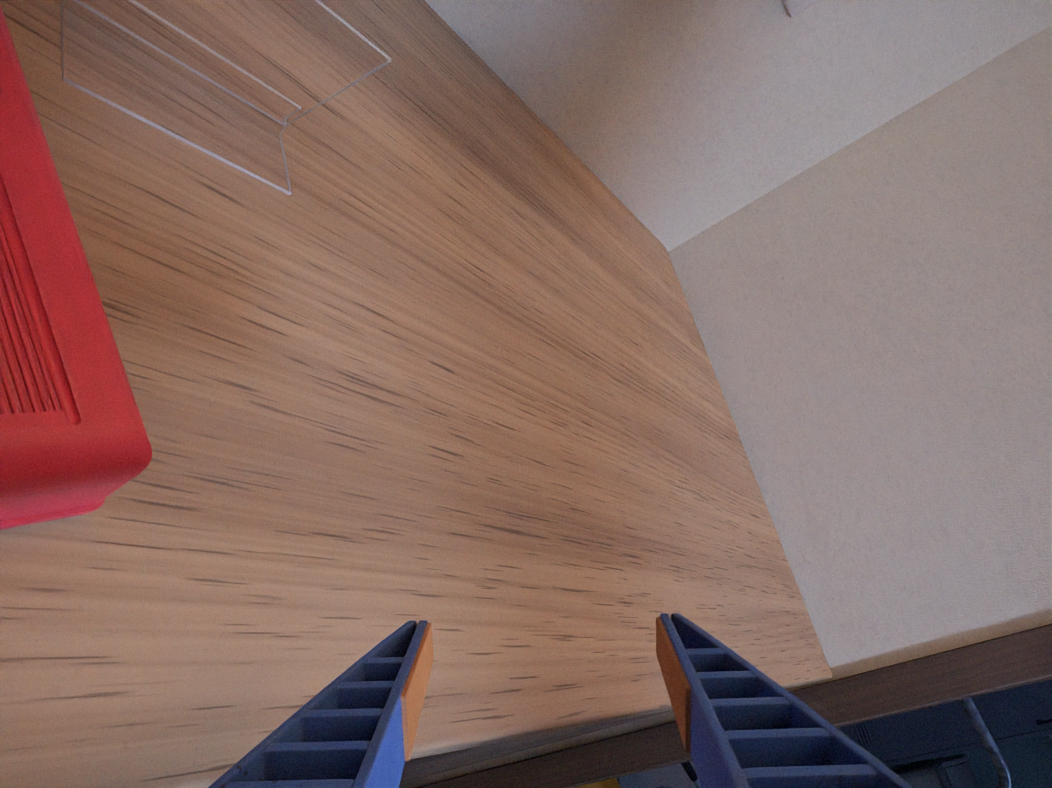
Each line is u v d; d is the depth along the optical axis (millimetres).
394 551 268
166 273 236
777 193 884
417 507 290
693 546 532
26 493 146
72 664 164
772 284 856
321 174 339
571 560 374
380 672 147
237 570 210
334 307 303
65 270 164
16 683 154
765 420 816
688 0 632
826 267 822
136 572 185
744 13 657
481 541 316
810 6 666
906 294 763
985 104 767
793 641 635
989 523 665
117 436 158
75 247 169
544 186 620
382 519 270
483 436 356
